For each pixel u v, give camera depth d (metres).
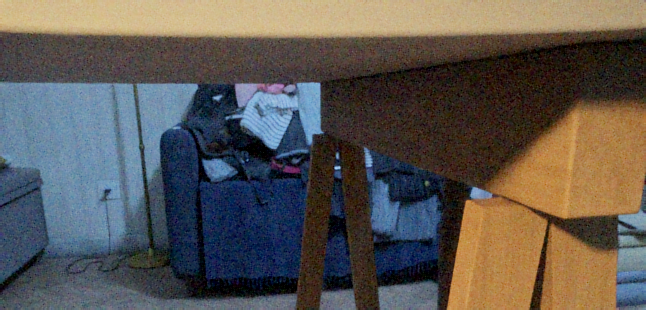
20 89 2.839
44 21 0.154
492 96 0.302
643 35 0.211
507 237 0.284
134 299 2.418
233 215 2.276
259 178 2.271
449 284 0.970
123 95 2.930
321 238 0.853
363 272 0.881
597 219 0.291
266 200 2.282
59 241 3.049
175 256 2.288
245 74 0.460
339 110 0.712
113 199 3.052
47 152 2.934
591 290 0.301
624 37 0.213
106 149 2.981
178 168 2.198
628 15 0.184
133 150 3.007
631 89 0.234
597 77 0.230
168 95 2.969
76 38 0.165
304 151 2.276
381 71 0.455
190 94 2.987
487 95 0.308
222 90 2.780
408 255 2.455
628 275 2.199
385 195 2.329
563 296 0.299
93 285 2.607
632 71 0.232
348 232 0.870
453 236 0.944
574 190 0.241
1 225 2.412
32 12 0.153
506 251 0.286
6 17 0.152
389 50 0.225
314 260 0.861
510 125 0.285
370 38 0.173
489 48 0.236
